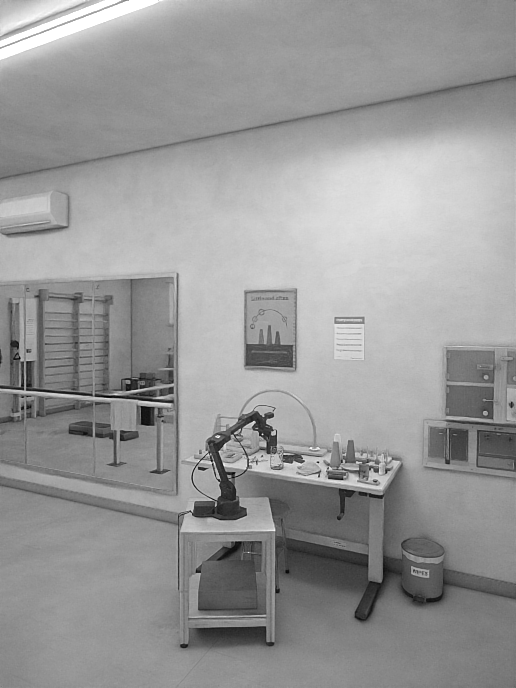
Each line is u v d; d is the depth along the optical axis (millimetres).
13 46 2447
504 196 2861
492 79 2864
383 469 2819
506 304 2869
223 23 2352
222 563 2785
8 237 4786
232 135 3655
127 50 2585
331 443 3366
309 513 3450
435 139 3022
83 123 3508
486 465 2912
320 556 3405
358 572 3183
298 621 2646
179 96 3093
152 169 3991
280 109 3269
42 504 4382
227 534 2414
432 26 2367
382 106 3161
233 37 2465
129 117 3405
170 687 2154
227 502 2587
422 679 2211
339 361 3327
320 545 3406
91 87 2984
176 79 2883
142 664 2300
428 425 3059
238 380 3679
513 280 2850
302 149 3411
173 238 3914
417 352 3099
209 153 3747
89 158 4230
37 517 4080
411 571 2875
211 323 3774
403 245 3122
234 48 2561
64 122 3493
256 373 3611
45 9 2256
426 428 3066
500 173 2868
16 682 2179
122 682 2183
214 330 3763
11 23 2361
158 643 2454
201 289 3807
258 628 2582
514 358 2725
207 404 3807
